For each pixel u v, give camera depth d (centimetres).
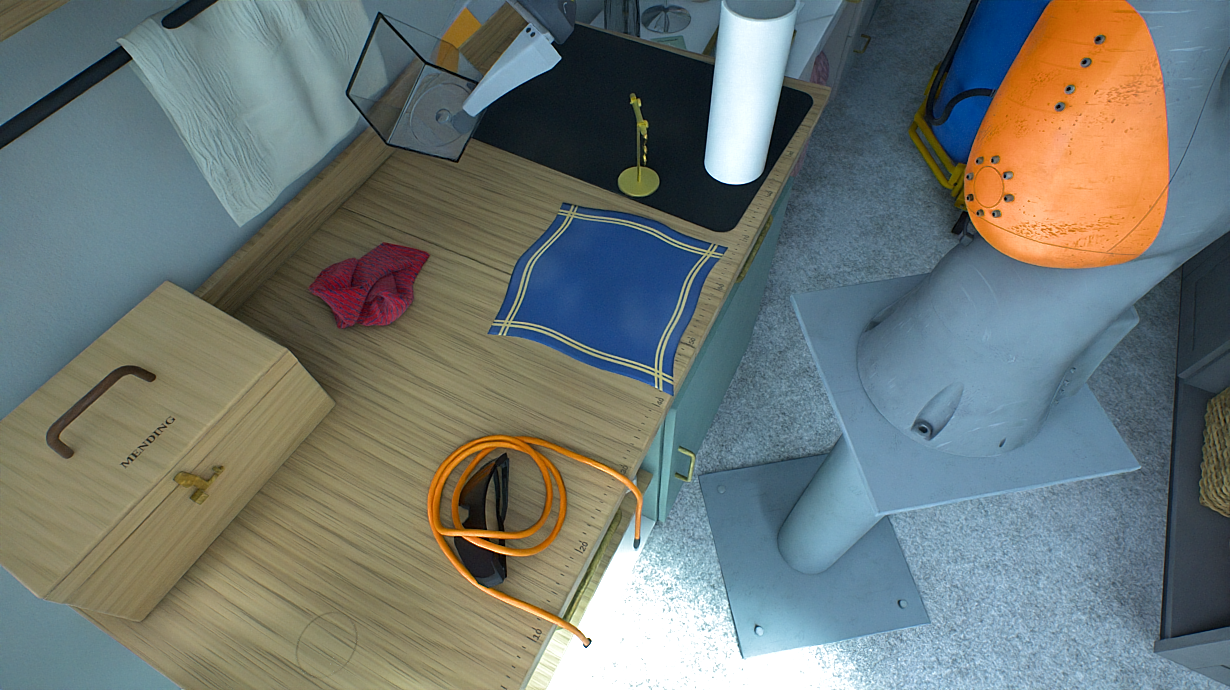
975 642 143.4
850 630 144.5
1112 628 143.9
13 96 60.1
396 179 101.0
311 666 63.6
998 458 76.5
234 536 71.0
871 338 82.3
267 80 64.6
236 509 71.8
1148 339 183.9
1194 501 147.7
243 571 68.9
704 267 89.0
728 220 93.2
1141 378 177.2
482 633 64.7
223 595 67.6
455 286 89.0
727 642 145.3
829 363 84.4
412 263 88.6
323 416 78.3
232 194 65.8
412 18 101.7
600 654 145.0
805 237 209.5
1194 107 42.5
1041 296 61.6
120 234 73.6
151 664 64.3
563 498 71.2
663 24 143.9
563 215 95.3
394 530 70.7
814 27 142.8
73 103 64.6
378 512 71.9
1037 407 71.9
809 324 87.9
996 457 76.6
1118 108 43.2
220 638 65.4
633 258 90.4
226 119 62.5
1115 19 42.3
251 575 68.7
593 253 91.2
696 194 96.3
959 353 68.1
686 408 110.0
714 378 131.8
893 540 154.9
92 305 73.7
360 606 66.5
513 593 66.6
